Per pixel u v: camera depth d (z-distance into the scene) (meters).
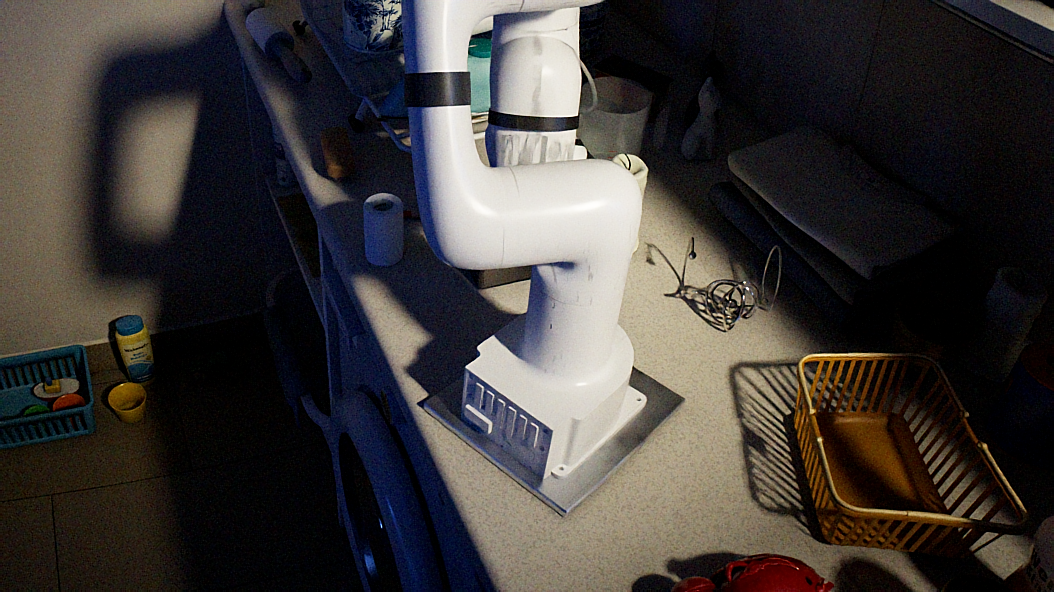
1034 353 0.642
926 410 0.708
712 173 1.093
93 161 1.789
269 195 1.895
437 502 0.910
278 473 1.727
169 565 1.533
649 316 0.888
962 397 0.713
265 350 2.056
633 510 0.678
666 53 1.382
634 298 0.916
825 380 0.707
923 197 0.869
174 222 1.895
